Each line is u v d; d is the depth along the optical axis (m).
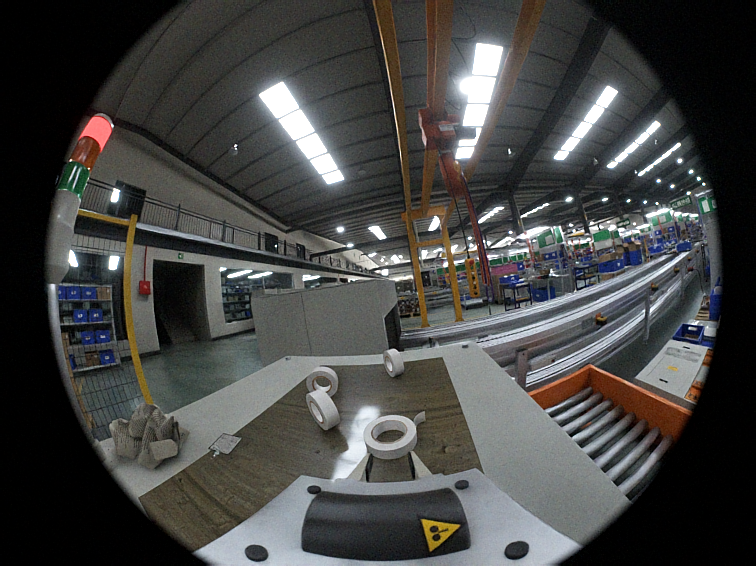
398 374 0.323
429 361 0.377
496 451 0.108
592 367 0.614
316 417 0.195
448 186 1.636
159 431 0.060
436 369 0.331
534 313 1.477
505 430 0.131
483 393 0.215
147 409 0.068
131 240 0.445
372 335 1.047
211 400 0.213
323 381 0.338
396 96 0.965
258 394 0.272
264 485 0.079
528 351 0.969
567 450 0.064
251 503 0.053
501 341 1.077
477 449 0.120
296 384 0.329
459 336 1.638
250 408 0.219
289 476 0.099
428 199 3.675
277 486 0.082
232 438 0.133
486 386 0.231
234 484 0.066
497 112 1.053
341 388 0.305
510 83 0.720
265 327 1.179
